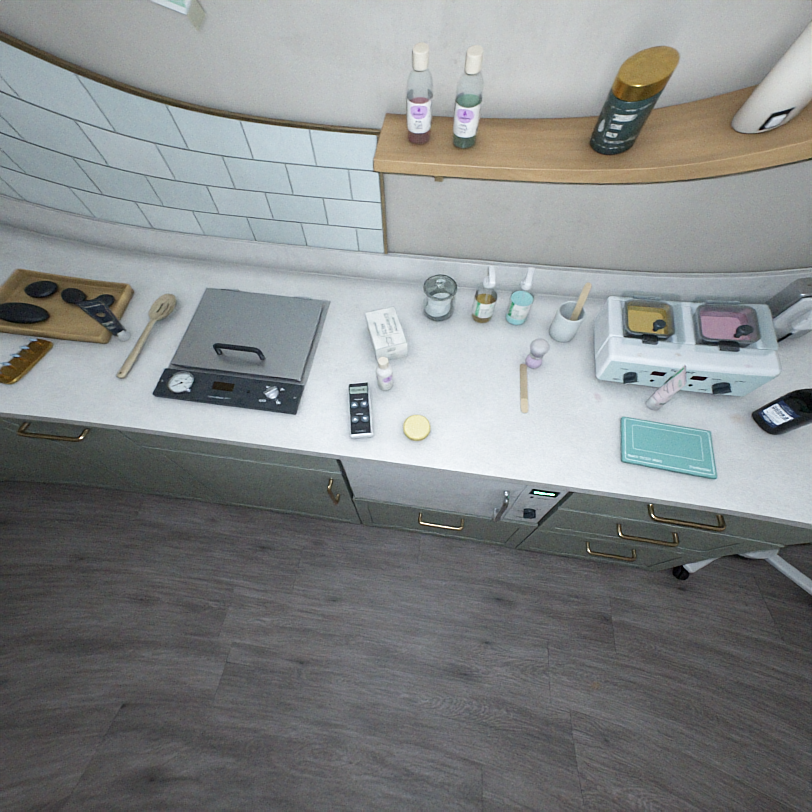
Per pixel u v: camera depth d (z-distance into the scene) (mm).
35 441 1344
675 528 1158
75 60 998
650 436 1027
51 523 1870
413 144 866
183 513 1868
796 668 1597
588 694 1535
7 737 1581
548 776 1450
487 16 792
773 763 1501
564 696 1532
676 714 1523
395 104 903
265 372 1137
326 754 1479
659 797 1449
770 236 1065
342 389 1126
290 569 1747
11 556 1820
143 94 989
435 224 1125
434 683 1554
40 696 1612
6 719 1599
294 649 1615
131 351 1183
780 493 973
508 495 1103
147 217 1257
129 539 1824
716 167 800
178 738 1523
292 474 1284
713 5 791
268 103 946
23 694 1620
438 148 858
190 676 1592
